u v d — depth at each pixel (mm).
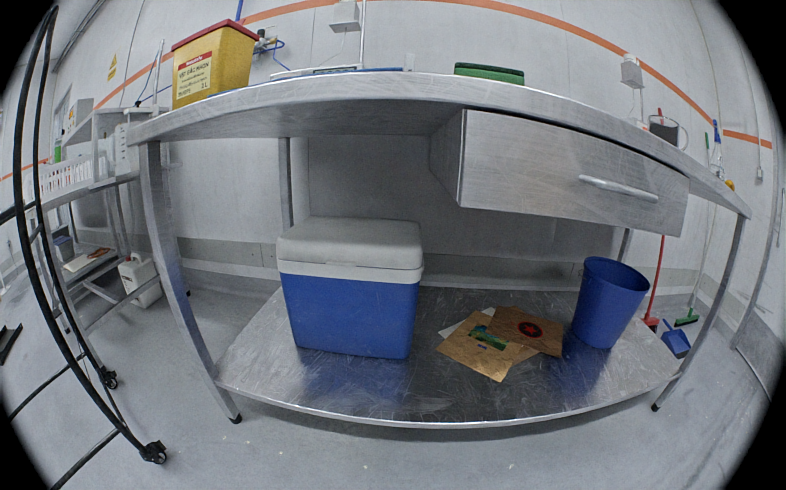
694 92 541
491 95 244
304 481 488
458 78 241
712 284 801
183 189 1168
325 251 593
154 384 650
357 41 852
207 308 1188
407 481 512
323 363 671
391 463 568
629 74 539
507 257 1130
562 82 806
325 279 619
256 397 538
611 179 264
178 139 416
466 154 284
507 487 454
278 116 356
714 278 786
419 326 847
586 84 782
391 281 601
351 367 665
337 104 292
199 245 1279
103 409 254
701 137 647
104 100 945
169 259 422
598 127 233
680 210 251
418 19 791
